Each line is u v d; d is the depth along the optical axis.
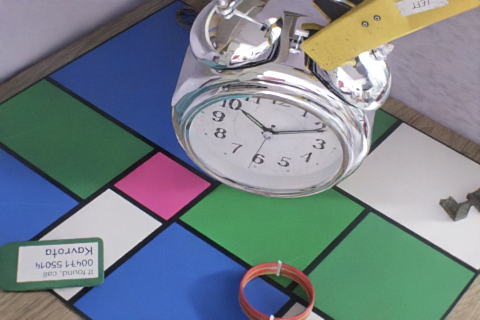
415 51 1.050
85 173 0.931
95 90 1.028
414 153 1.019
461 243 0.926
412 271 0.890
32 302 0.807
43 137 0.961
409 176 0.990
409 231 0.929
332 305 0.847
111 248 0.863
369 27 0.471
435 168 1.005
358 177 0.978
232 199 0.931
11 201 0.890
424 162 1.010
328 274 0.874
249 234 0.899
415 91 1.076
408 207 0.955
